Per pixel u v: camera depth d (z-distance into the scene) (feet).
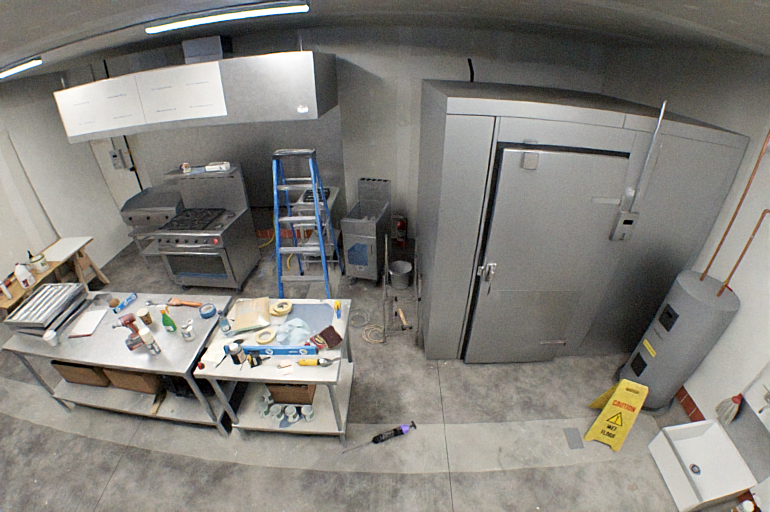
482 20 8.907
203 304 7.708
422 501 6.704
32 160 10.426
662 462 6.781
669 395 7.813
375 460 7.513
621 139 6.294
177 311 7.460
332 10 7.565
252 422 7.379
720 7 3.250
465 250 7.943
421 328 11.360
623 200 6.821
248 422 7.372
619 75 11.079
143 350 6.362
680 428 6.932
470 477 7.144
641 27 6.235
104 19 4.683
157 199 13.551
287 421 7.446
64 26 4.293
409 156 14.367
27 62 5.943
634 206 7.171
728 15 3.465
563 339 9.738
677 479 6.184
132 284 13.224
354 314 11.885
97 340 6.496
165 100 9.234
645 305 8.966
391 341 10.841
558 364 9.946
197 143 13.866
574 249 7.654
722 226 7.199
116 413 8.012
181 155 14.155
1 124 8.870
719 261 7.318
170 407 7.459
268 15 7.595
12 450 6.423
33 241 10.998
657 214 7.265
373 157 14.402
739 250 6.671
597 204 6.965
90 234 13.714
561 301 8.584
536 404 8.766
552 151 6.412
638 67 9.932
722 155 6.294
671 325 7.076
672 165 6.539
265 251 15.601
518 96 6.949
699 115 7.620
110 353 6.213
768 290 5.832
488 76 12.384
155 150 13.952
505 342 9.482
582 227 7.308
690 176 6.657
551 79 12.320
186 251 11.369
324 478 7.103
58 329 6.504
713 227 7.506
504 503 6.600
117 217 15.503
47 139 11.067
